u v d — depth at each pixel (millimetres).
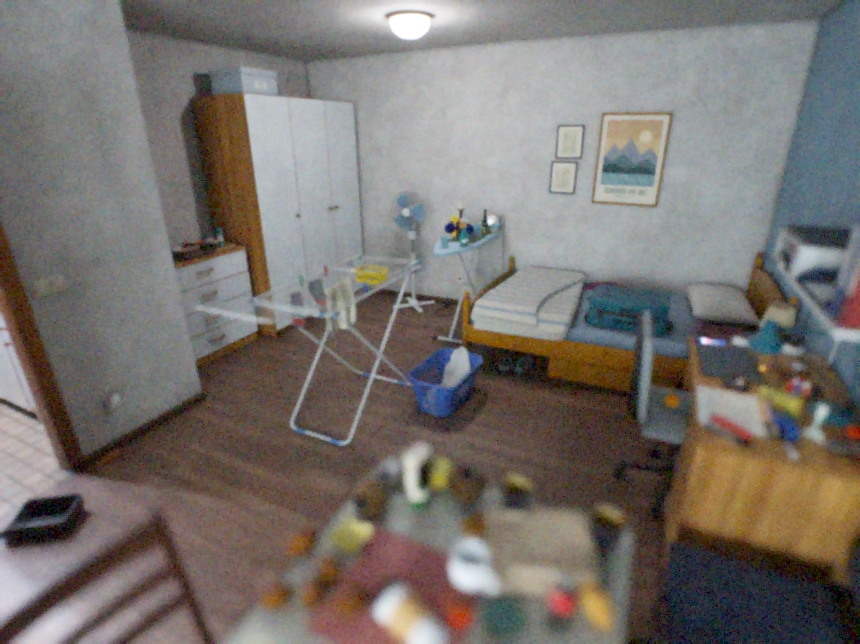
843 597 1545
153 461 2656
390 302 5165
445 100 4362
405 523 1266
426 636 913
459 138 4431
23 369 2363
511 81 4055
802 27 3110
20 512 2228
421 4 2814
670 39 3461
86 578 978
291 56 4564
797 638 1241
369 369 3694
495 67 4071
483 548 1085
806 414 1721
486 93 4181
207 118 3748
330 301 2706
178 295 2995
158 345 2921
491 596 1059
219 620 1767
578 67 3794
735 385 1891
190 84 3729
